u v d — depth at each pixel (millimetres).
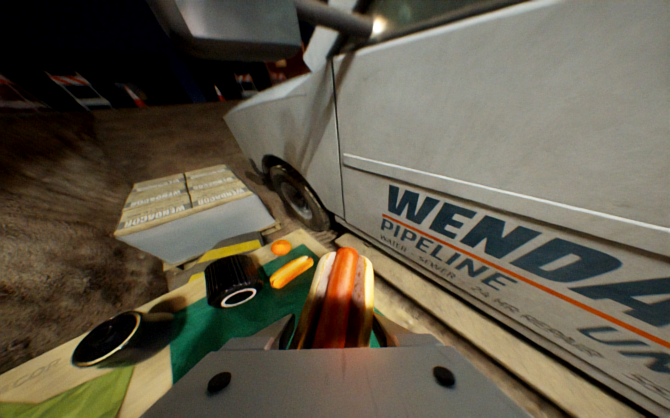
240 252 1098
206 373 55
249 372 56
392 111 373
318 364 59
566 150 235
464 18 236
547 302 387
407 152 408
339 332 100
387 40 313
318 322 108
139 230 1000
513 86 234
